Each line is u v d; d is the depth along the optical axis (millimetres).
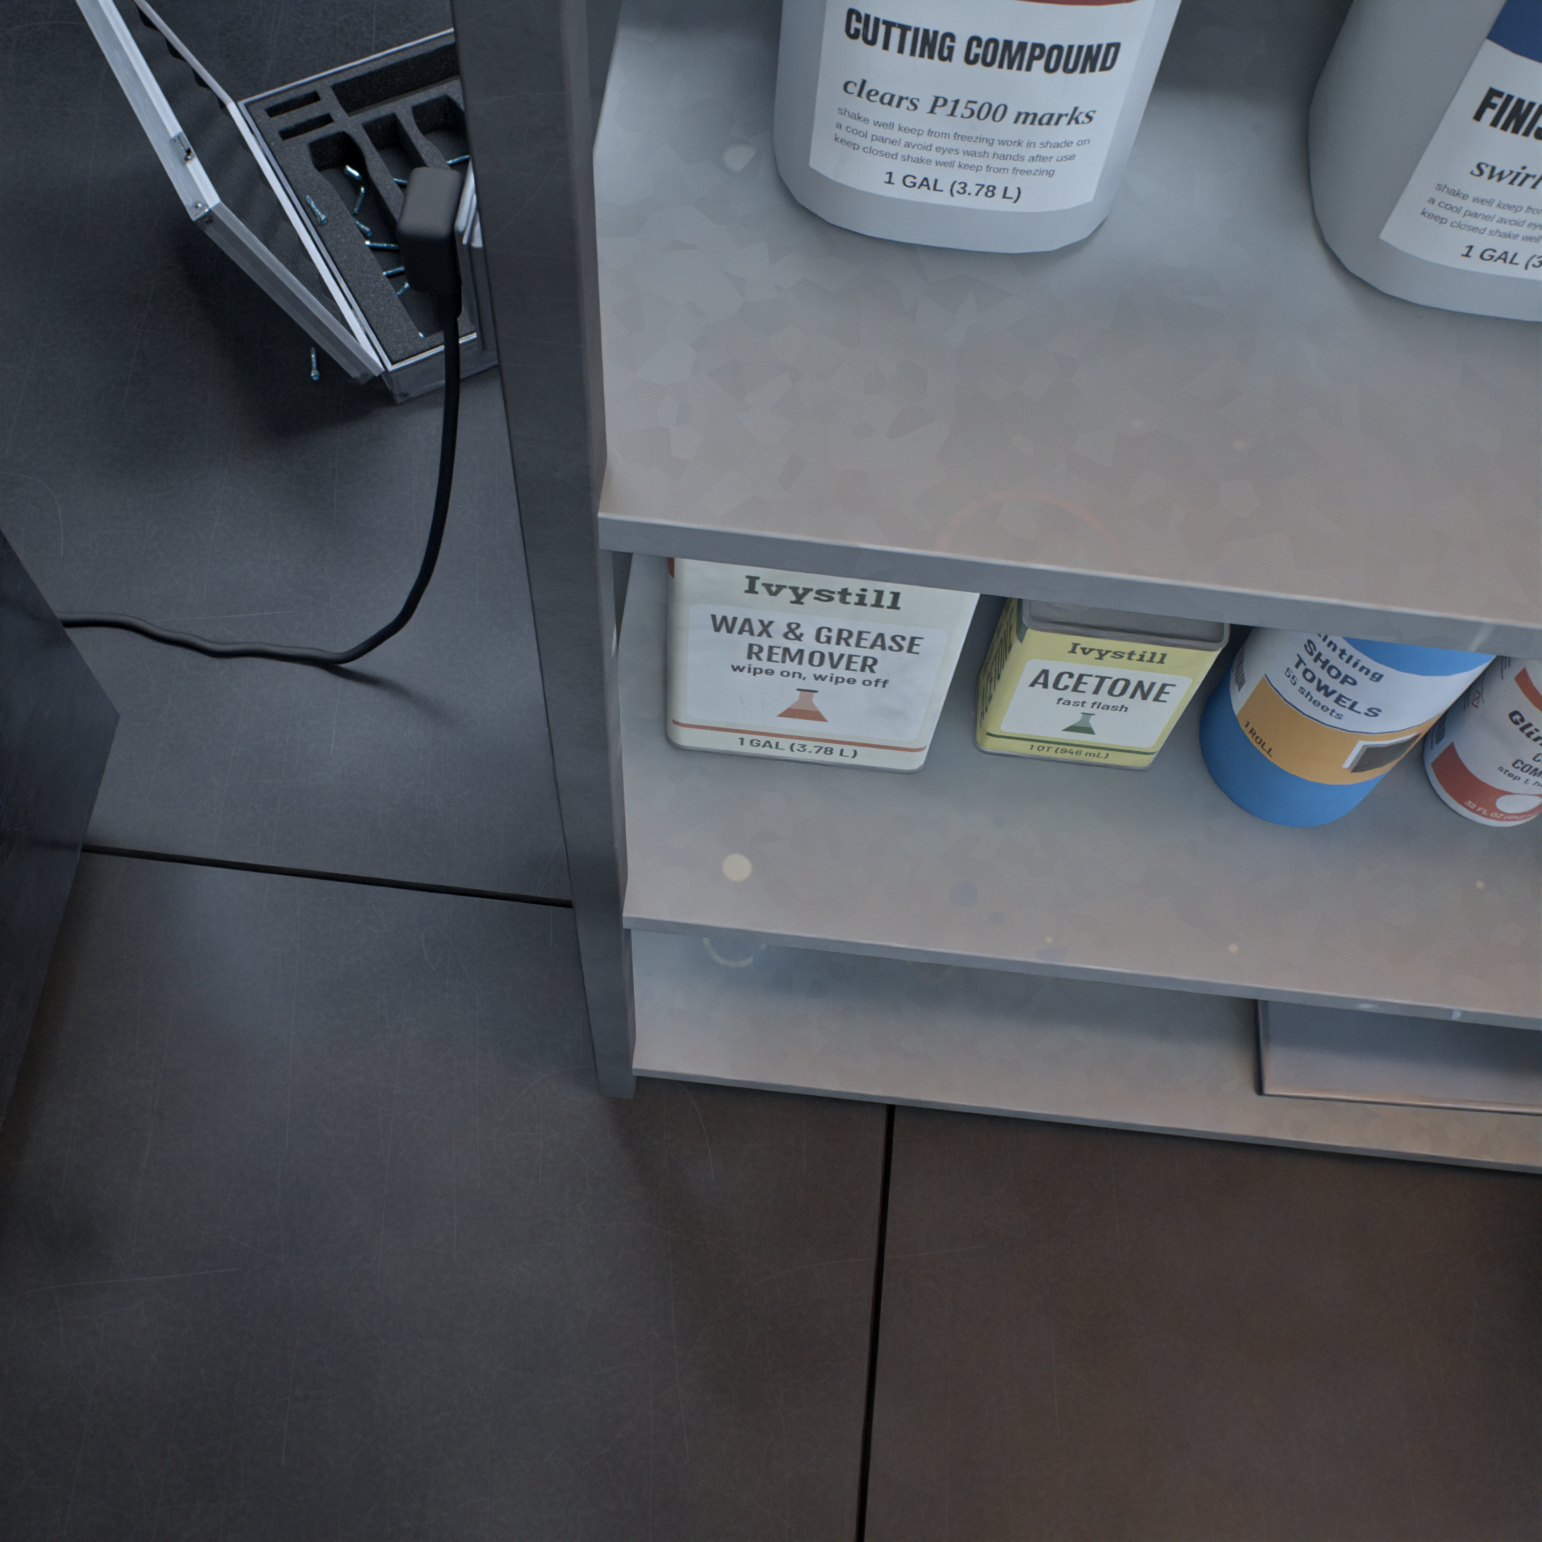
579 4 445
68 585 1622
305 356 1749
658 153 711
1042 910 1055
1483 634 651
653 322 675
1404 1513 1355
